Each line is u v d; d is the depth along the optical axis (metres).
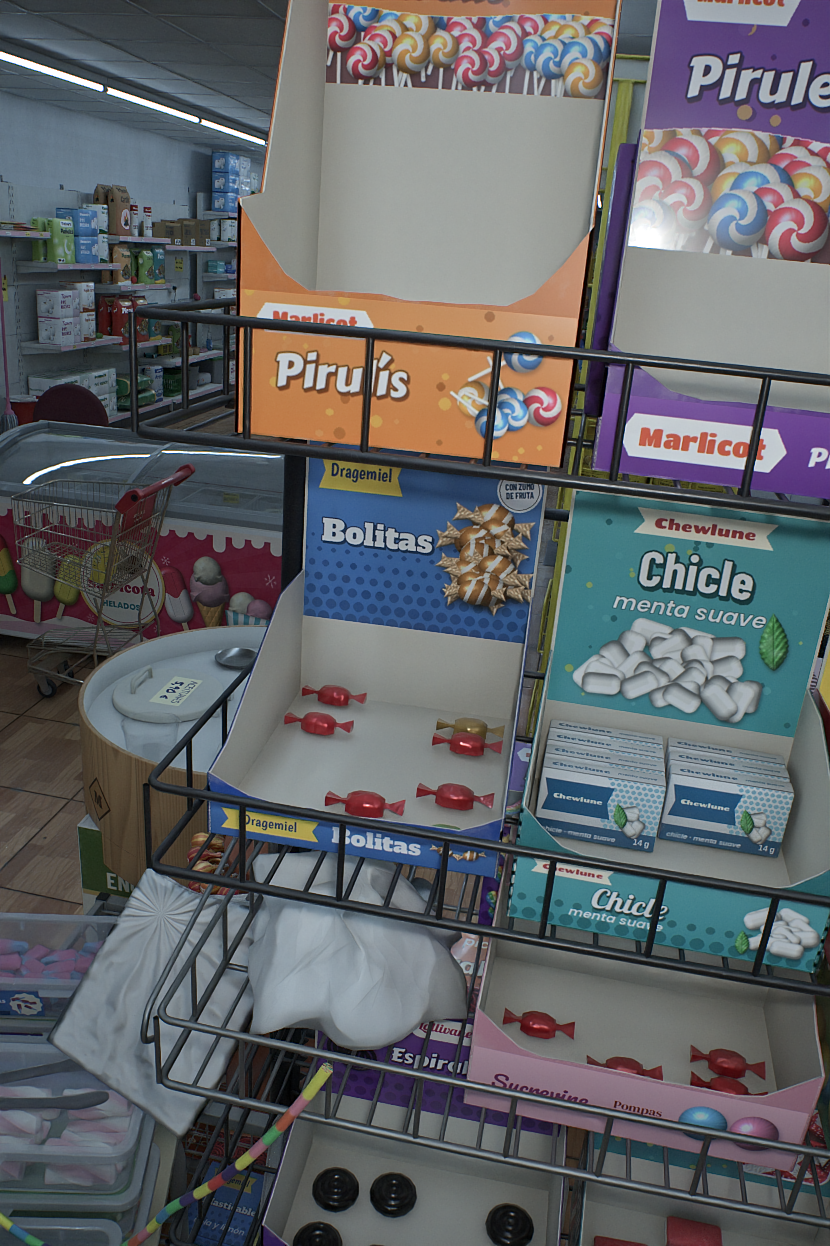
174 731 1.595
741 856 0.572
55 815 2.878
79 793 2.996
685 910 0.482
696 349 0.531
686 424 0.404
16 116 7.045
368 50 0.485
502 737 0.673
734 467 0.406
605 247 0.551
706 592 0.573
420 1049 0.723
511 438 0.417
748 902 0.473
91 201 7.972
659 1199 0.734
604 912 0.493
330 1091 0.559
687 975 0.684
